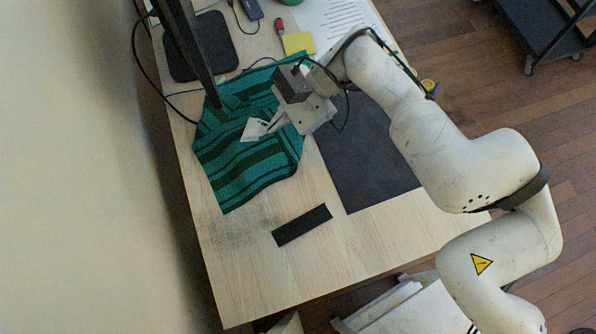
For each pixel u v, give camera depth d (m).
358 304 1.379
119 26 0.920
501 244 0.414
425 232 0.734
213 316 0.927
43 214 0.369
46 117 0.434
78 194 0.462
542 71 1.745
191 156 0.800
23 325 0.282
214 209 0.757
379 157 0.789
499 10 1.742
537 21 1.728
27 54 0.423
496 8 1.893
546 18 1.737
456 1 1.908
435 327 0.796
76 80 0.559
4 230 0.299
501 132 0.423
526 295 1.372
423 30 1.833
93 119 0.586
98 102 0.630
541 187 0.401
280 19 0.920
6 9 0.392
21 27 0.421
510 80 1.724
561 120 1.645
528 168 0.399
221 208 0.754
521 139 0.407
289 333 0.626
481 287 0.393
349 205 0.753
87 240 0.447
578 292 1.367
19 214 0.328
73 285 0.382
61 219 0.402
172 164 1.054
